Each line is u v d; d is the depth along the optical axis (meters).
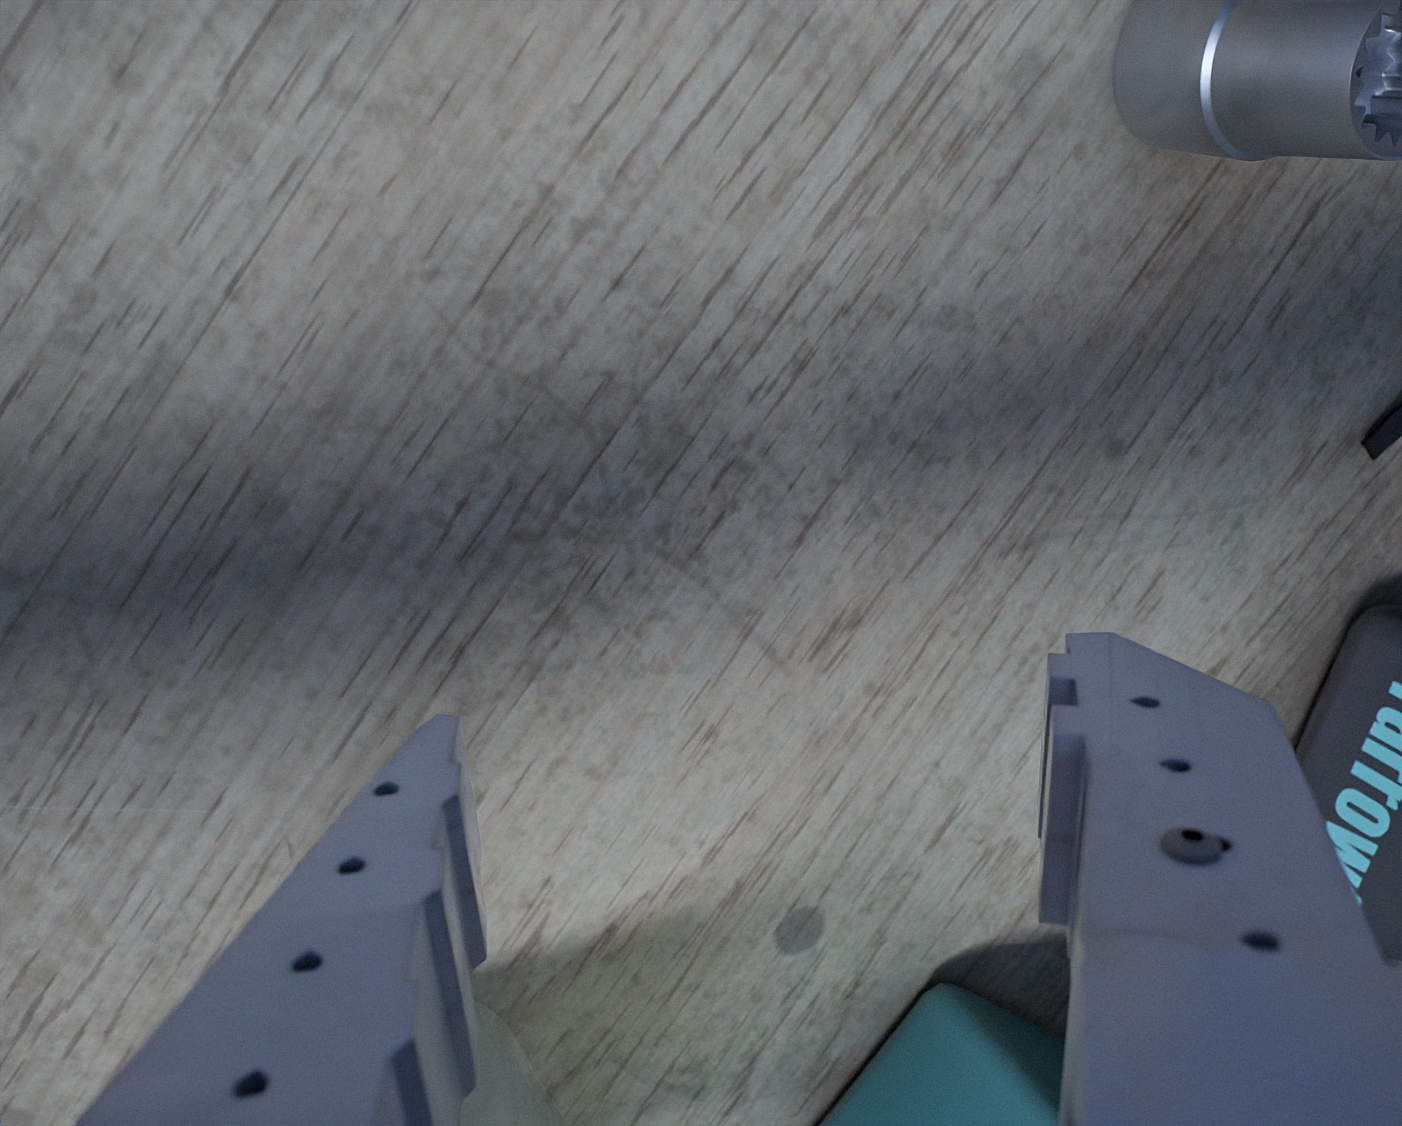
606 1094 0.258
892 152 0.202
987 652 0.253
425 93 0.169
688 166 0.189
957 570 0.242
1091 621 0.262
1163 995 0.054
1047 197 0.217
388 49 0.165
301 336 0.175
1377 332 0.264
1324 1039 0.052
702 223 0.193
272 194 0.167
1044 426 0.237
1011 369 0.228
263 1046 0.070
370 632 0.196
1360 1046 0.051
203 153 0.161
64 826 0.188
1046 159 0.214
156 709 0.187
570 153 0.181
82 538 0.173
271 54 0.160
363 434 0.184
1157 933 0.071
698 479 0.210
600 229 0.187
